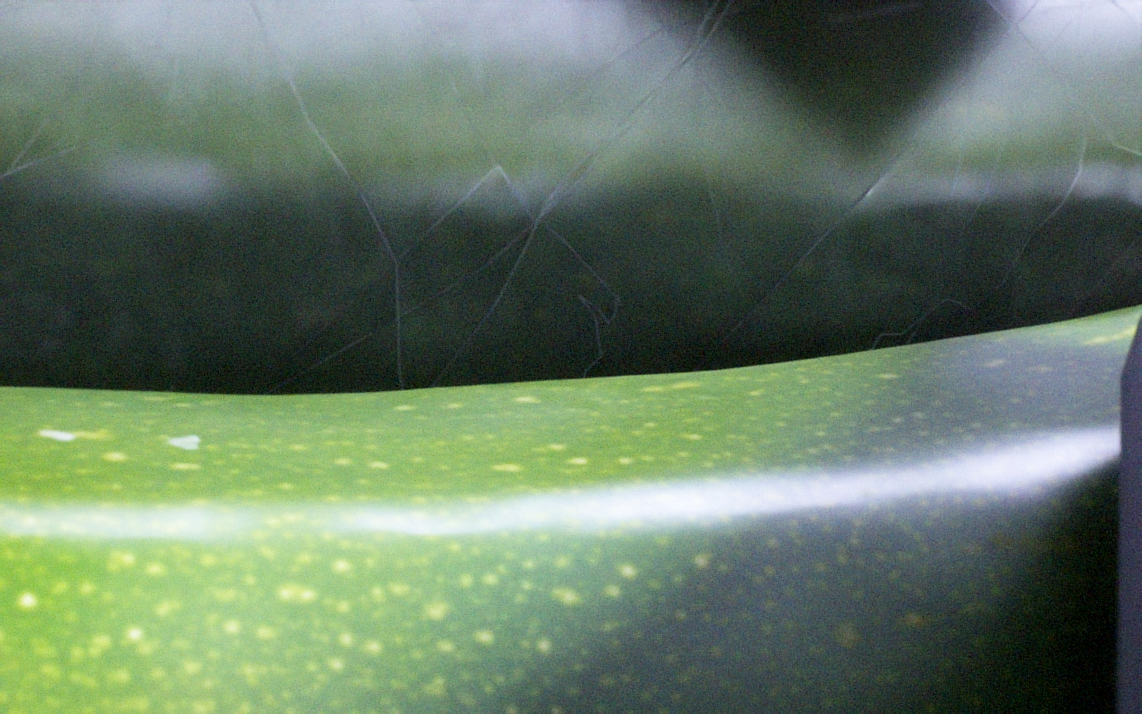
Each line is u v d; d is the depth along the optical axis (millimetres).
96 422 97
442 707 88
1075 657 96
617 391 107
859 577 96
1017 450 101
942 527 98
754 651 93
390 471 96
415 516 93
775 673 93
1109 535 99
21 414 96
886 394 106
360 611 89
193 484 92
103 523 88
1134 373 87
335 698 87
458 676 89
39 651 85
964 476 100
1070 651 96
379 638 89
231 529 90
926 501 98
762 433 102
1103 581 98
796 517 97
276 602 89
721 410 104
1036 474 100
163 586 87
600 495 96
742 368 111
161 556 88
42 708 83
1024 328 115
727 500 97
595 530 94
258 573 89
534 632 91
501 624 91
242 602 88
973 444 102
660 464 98
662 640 92
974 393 106
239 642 87
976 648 95
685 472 98
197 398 103
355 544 91
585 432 101
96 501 89
